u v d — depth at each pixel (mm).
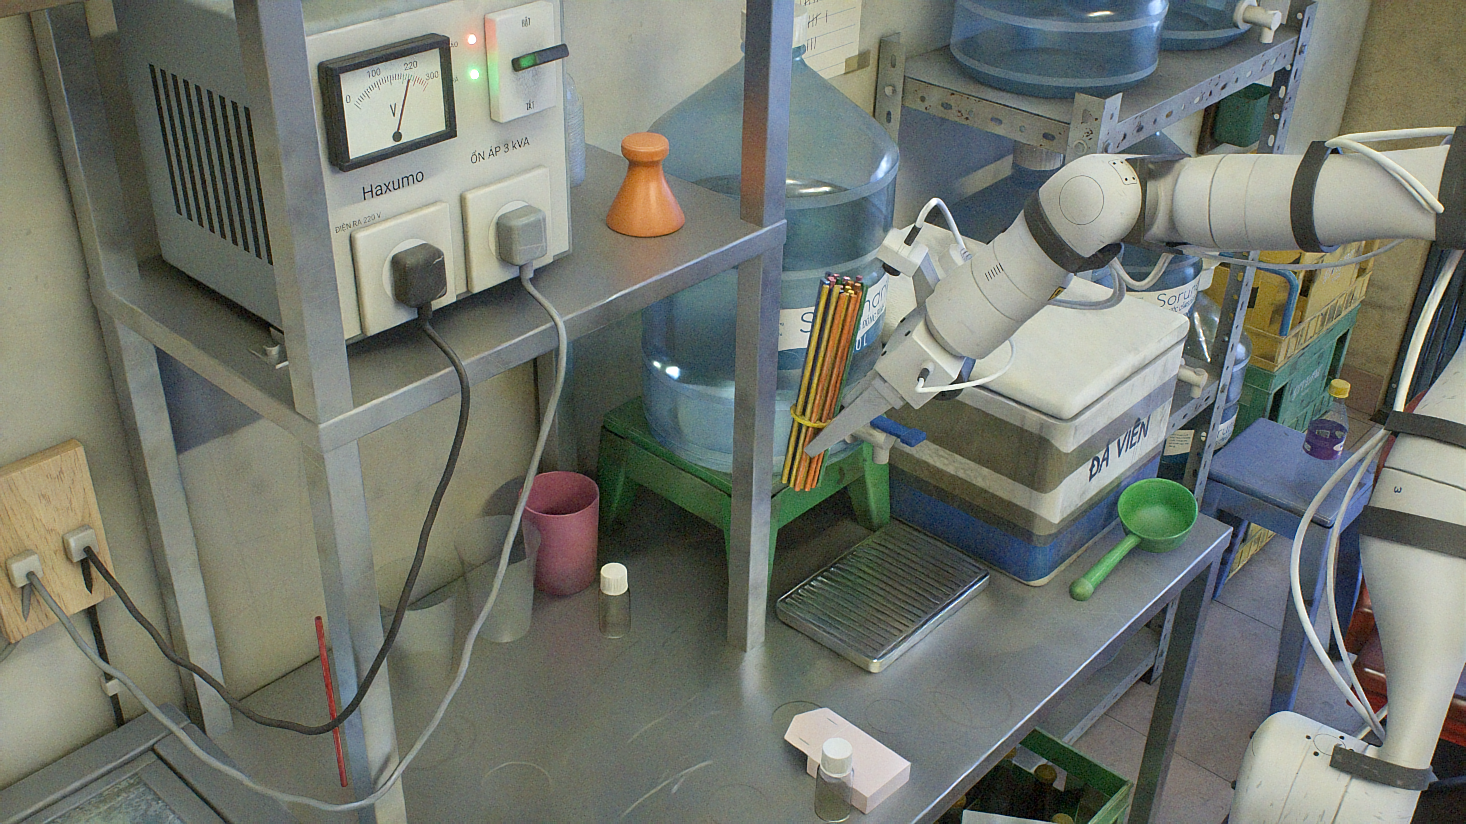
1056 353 1639
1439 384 993
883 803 1401
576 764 1436
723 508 1600
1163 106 1853
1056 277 1161
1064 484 1620
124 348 1219
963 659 1581
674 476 1643
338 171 1021
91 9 1132
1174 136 2718
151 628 1274
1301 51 2118
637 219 1292
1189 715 2674
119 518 1322
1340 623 2771
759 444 1446
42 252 1176
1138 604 1668
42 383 1218
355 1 1008
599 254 1264
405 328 1143
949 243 1882
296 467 1453
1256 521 2547
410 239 1080
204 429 1355
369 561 1106
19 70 1109
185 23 1027
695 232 1308
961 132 2153
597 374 1743
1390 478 974
